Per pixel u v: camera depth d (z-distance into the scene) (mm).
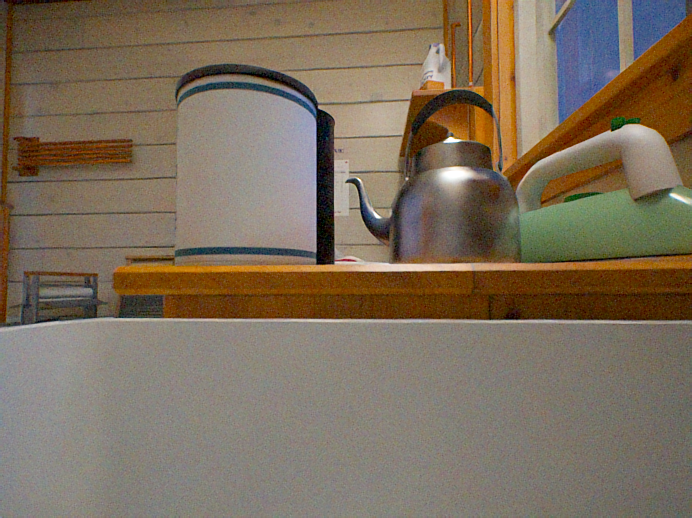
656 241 316
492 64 1127
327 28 1914
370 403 259
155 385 272
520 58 1078
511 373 253
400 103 1866
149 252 1938
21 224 2004
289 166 321
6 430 216
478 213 350
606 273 261
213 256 300
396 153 1856
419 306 290
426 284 270
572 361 251
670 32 423
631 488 240
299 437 260
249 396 266
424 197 367
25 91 2037
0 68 2010
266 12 1945
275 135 314
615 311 278
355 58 1895
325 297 296
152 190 1952
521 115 1071
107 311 1942
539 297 283
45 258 1983
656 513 237
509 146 1104
